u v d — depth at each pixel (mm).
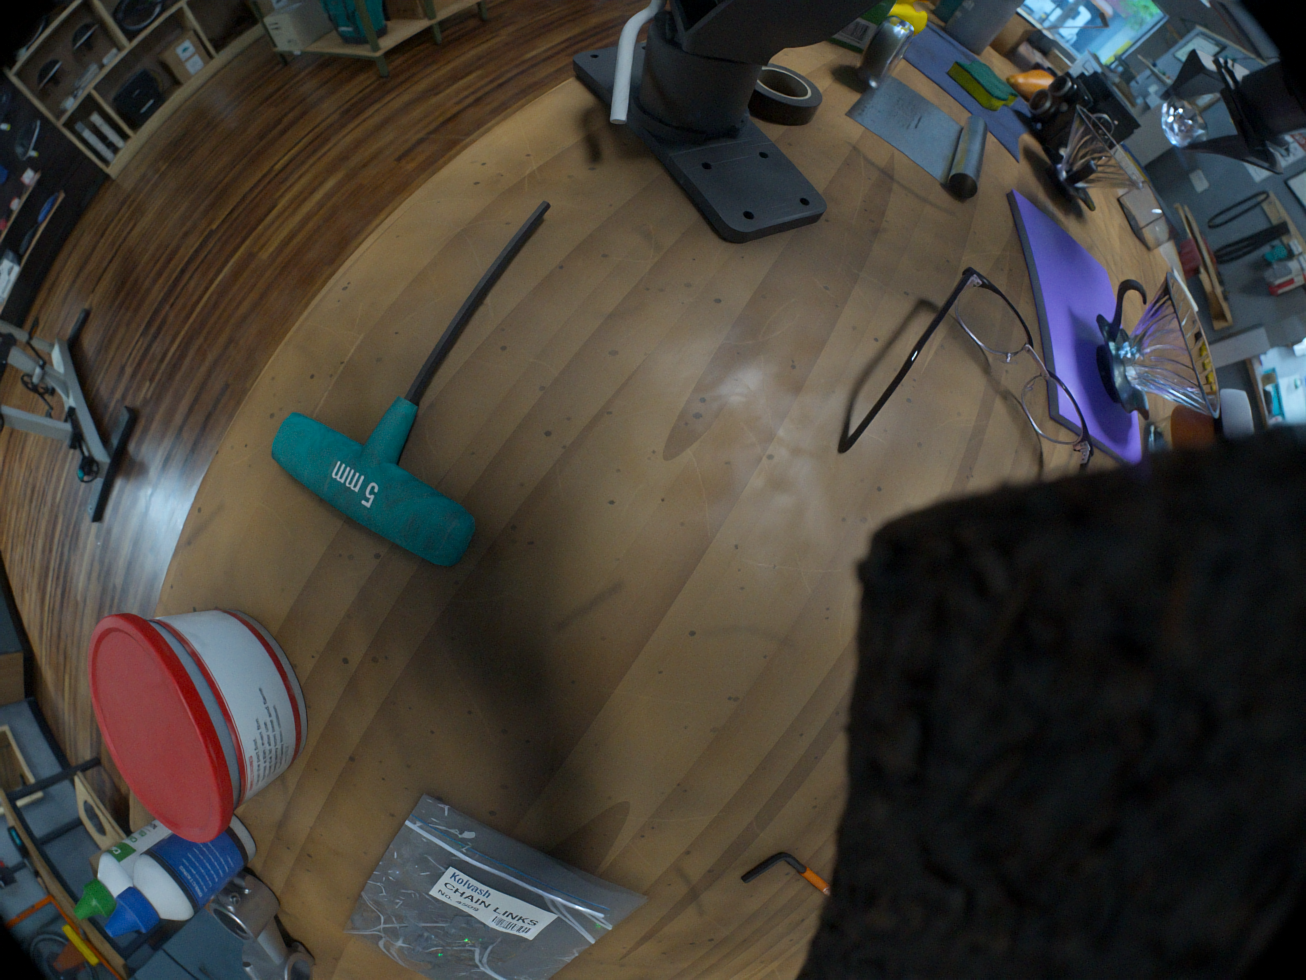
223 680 107
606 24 1233
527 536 174
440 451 173
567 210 190
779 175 195
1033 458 212
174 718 80
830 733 180
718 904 165
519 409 178
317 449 149
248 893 112
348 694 157
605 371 184
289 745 133
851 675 184
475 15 1177
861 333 201
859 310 203
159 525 855
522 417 178
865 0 85
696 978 157
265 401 164
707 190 188
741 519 185
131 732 74
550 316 184
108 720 71
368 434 170
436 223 182
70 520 752
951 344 210
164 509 864
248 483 159
